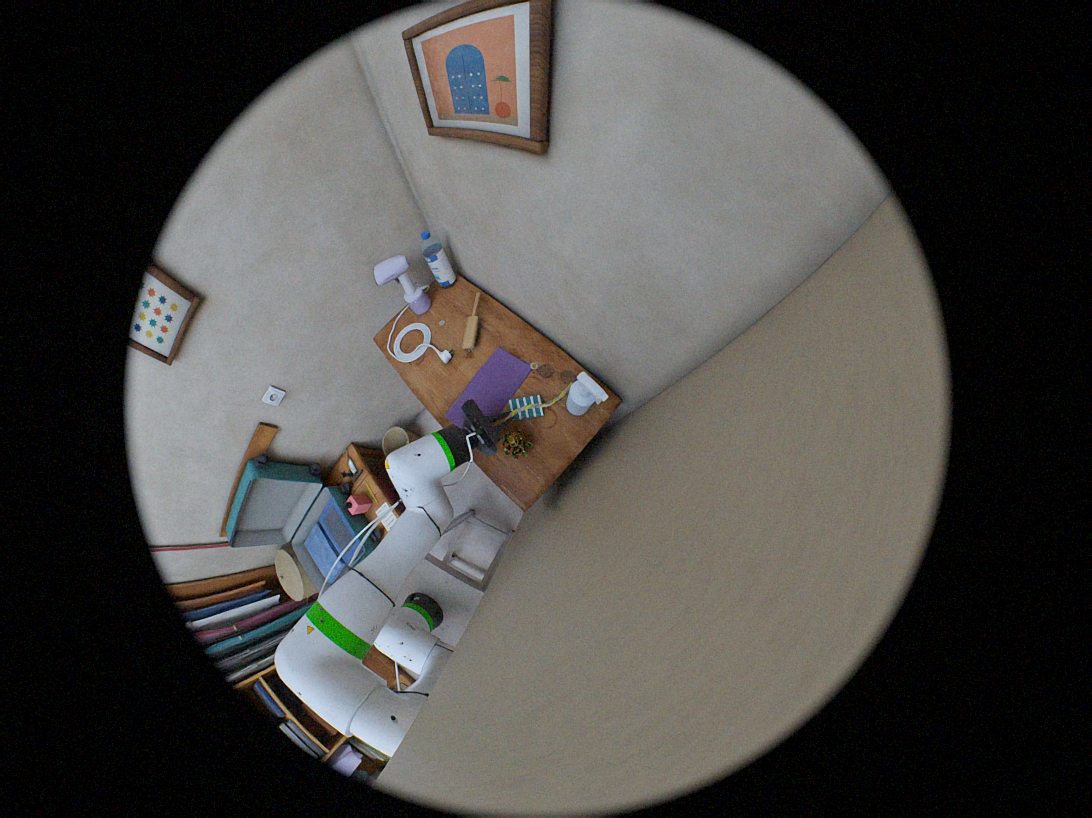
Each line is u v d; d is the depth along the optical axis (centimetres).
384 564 31.2
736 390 19.1
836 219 6.1
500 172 32.6
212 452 34.6
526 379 75.1
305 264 43.3
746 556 6.9
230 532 41.5
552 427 70.9
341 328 70.8
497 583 41.7
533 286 61.9
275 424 62.5
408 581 61.2
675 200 19.6
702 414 23.8
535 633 15.5
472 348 75.6
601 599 13.9
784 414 10.3
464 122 22.2
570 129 18.6
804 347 10.8
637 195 22.5
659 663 5.7
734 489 11.2
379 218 53.5
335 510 92.2
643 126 13.5
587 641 10.5
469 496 145.9
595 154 20.5
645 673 5.7
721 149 10.5
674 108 9.5
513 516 141.9
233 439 43.8
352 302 68.1
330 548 89.4
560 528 41.3
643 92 9.5
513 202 38.5
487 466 68.4
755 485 9.6
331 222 41.4
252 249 25.1
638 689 5.0
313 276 48.3
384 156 37.4
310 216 34.5
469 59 9.6
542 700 7.3
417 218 64.6
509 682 10.5
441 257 72.0
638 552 15.5
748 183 11.4
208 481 33.3
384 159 38.2
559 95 14.0
